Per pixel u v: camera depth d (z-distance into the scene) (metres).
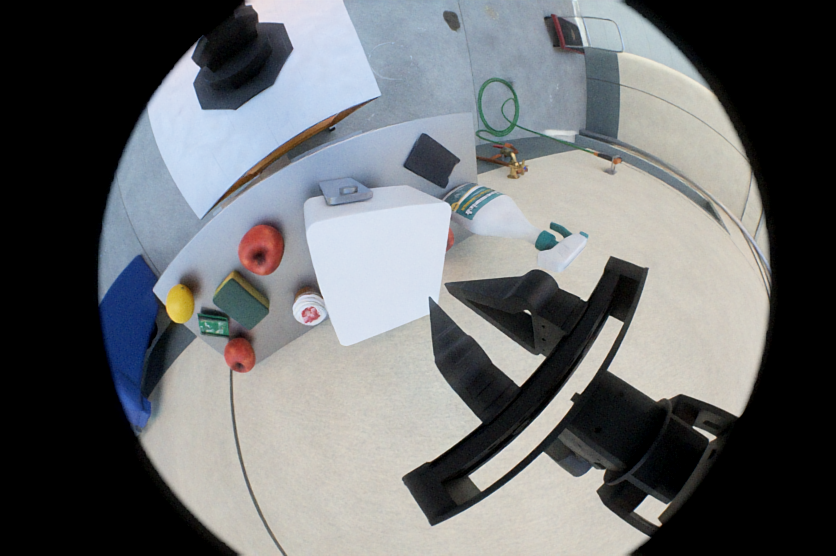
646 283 0.314
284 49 0.121
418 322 0.365
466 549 0.094
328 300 0.191
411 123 0.269
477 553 0.085
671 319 0.236
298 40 0.124
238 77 0.093
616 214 0.513
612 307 0.088
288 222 0.252
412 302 0.270
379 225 0.180
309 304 0.304
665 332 0.226
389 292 0.236
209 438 0.173
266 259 0.213
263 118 0.202
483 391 0.069
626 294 0.075
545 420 0.214
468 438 0.061
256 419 0.242
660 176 1.171
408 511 0.150
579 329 0.069
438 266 0.259
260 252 0.206
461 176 0.387
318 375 0.312
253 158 0.236
